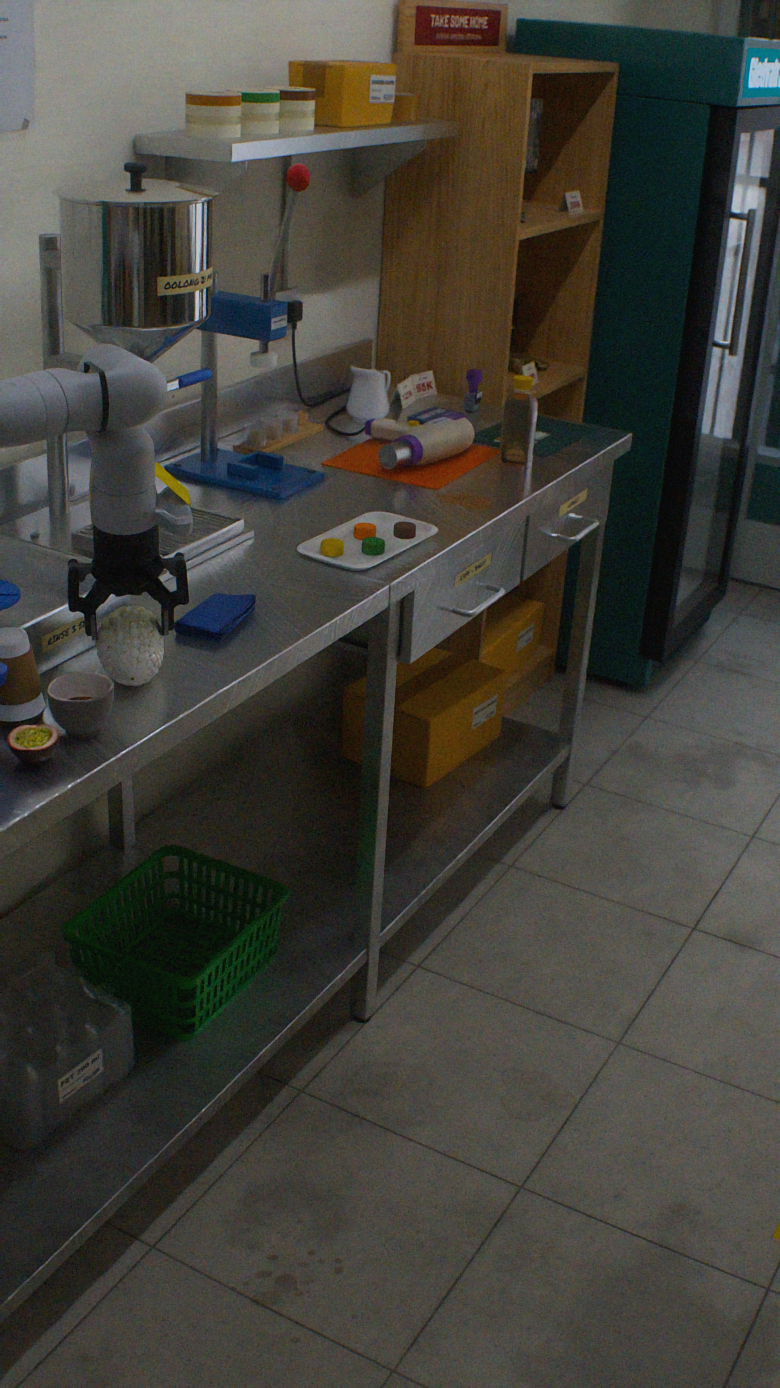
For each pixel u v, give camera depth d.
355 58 2.679
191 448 2.537
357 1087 2.321
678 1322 1.912
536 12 3.293
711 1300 1.948
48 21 1.961
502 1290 1.955
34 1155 1.915
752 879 2.931
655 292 3.236
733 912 2.821
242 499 2.313
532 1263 2.002
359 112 2.453
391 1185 2.129
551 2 3.348
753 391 3.702
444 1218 2.073
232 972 2.210
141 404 1.483
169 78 2.229
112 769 1.548
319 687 3.260
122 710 1.645
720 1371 1.837
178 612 1.900
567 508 2.596
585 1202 2.113
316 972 2.321
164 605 1.684
